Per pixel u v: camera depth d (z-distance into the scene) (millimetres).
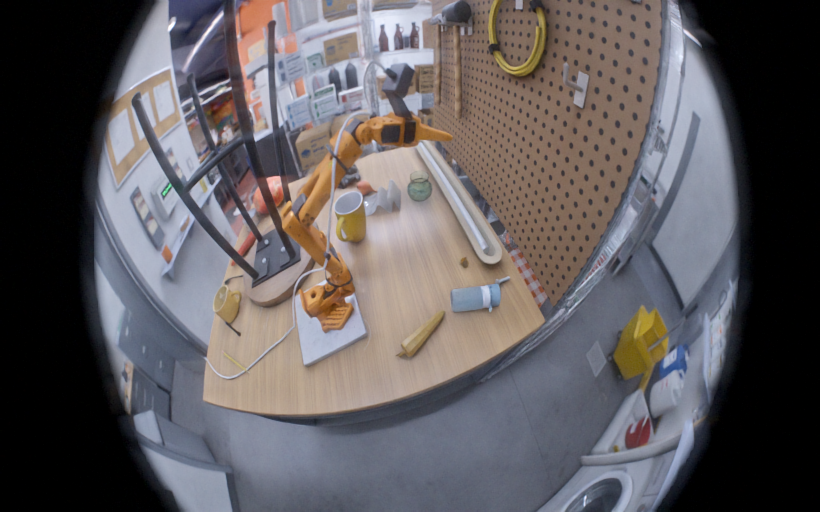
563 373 951
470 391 1015
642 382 554
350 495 604
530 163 372
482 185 607
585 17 113
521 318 395
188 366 689
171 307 459
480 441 812
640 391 460
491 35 323
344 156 253
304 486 576
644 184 834
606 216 205
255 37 1542
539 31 199
